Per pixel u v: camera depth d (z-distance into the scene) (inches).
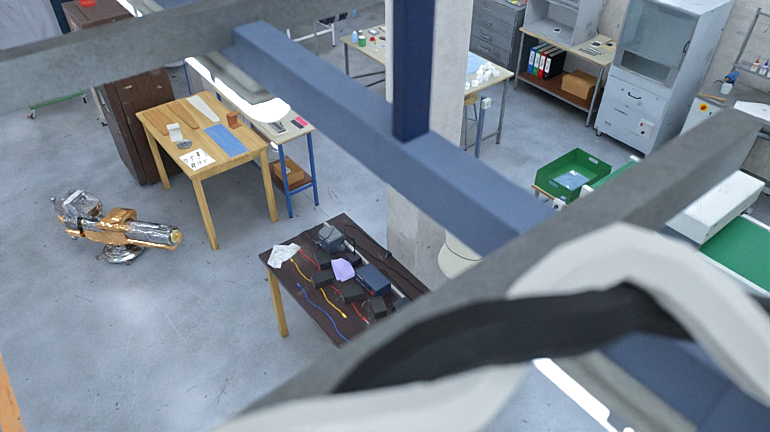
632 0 214.71
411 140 27.92
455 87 129.46
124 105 202.10
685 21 211.64
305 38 306.86
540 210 23.96
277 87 36.03
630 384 21.19
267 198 203.34
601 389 22.07
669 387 19.96
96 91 212.00
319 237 149.62
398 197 150.98
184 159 181.92
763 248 159.10
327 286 141.36
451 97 130.43
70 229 194.20
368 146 29.87
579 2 234.88
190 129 195.17
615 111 238.67
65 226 193.84
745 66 208.57
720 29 212.50
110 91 196.51
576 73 265.32
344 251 150.60
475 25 288.62
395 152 27.97
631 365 21.01
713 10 200.07
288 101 35.58
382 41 248.68
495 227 24.08
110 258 192.67
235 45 38.68
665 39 220.43
